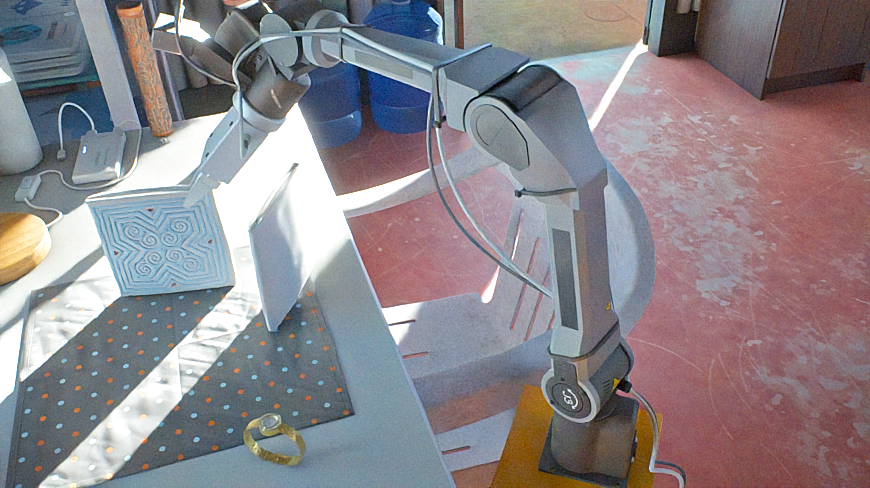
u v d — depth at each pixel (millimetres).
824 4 2755
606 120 2871
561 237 709
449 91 686
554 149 664
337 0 2790
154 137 1392
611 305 841
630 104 2962
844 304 2041
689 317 2024
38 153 1329
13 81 1260
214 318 1002
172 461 826
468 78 681
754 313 2027
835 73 3020
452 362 1373
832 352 1907
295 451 832
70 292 1055
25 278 1085
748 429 1732
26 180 1259
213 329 986
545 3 3825
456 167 1367
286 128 1400
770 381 1841
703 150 2678
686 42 3282
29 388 917
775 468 1649
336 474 806
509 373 1005
